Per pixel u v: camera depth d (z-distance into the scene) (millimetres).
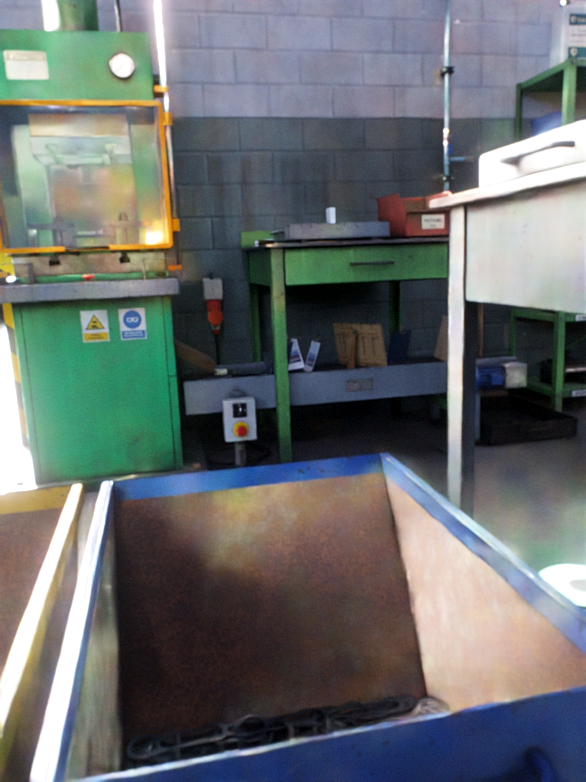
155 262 2322
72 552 963
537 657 689
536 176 716
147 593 1008
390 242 2373
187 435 2905
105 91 2185
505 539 1809
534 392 3485
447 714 492
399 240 2379
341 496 1112
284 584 1044
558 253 729
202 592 1021
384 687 1011
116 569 1009
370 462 1143
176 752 853
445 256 2457
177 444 2401
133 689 956
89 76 2166
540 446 2656
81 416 2310
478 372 2603
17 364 2911
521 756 514
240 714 966
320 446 2787
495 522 1926
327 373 2553
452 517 873
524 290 802
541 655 681
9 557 996
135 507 1052
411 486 1013
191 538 1048
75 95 2168
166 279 2186
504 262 843
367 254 2393
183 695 964
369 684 1009
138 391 2335
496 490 2185
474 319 1009
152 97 2219
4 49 2101
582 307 695
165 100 2190
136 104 2174
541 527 1878
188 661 981
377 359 2713
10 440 3103
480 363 2682
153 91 2218
